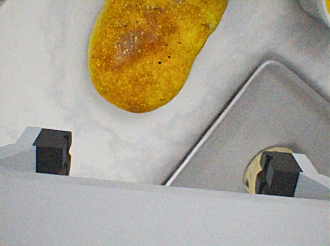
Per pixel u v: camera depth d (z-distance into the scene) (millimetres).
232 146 451
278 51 424
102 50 338
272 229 97
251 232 95
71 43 366
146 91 354
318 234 97
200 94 419
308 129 471
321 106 443
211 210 101
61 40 362
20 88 368
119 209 97
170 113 418
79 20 360
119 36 330
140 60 337
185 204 102
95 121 399
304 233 97
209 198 106
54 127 390
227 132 443
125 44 331
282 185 147
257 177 164
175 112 419
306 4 393
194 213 99
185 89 412
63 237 87
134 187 107
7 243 83
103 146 411
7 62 357
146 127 416
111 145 413
